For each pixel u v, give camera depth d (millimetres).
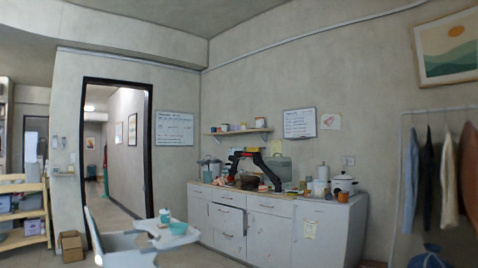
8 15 1748
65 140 2260
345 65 2023
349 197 1757
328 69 2156
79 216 2335
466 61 1294
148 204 3041
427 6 1449
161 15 2713
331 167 2138
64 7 2045
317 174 2081
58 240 2019
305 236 1749
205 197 2758
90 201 4909
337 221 1564
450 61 1352
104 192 6185
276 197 2019
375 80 1816
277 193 2082
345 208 1527
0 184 2015
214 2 2513
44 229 2223
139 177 3711
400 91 1652
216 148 3362
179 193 3360
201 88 3655
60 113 2235
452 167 995
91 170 8351
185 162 3455
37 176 2226
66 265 1906
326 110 2183
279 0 2458
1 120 4410
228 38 3222
